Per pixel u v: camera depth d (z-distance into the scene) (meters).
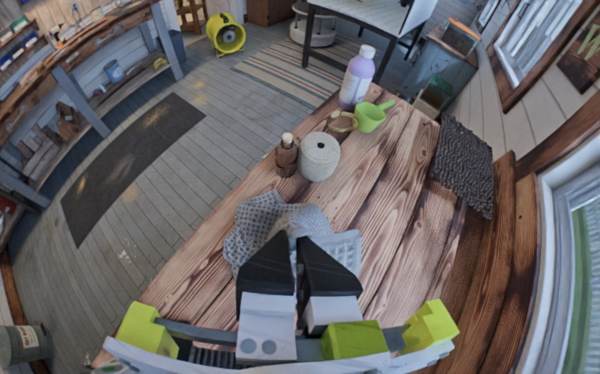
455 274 0.322
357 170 0.404
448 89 1.110
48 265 0.734
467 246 0.352
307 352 0.065
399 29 1.242
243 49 2.012
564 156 0.211
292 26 2.072
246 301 0.073
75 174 1.120
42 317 0.520
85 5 0.680
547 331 0.124
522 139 0.385
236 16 2.260
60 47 0.637
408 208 0.378
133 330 0.054
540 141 0.305
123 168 1.215
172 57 1.487
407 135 0.473
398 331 0.078
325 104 0.484
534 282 0.176
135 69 1.442
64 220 0.934
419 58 1.282
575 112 0.178
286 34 2.339
